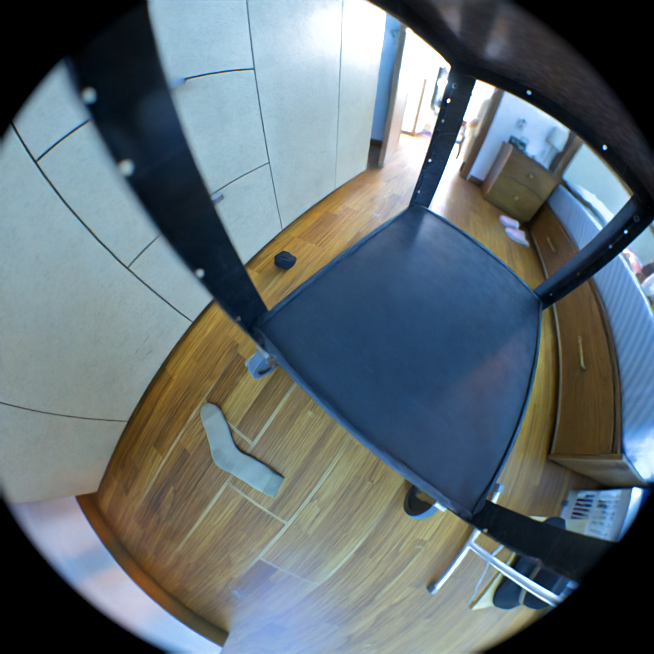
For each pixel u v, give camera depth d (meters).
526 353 0.290
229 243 0.180
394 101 0.628
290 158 0.451
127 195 0.170
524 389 0.254
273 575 0.200
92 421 0.207
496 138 0.724
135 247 0.234
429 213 0.501
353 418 0.256
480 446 0.218
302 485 0.345
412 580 0.173
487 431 0.229
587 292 0.323
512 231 0.786
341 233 0.713
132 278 0.254
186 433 0.383
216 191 0.335
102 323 0.217
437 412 0.254
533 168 0.549
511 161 0.636
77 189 0.086
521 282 0.386
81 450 0.161
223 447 0.371
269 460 0.372
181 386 0.442
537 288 0.356
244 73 0.164
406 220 0.471
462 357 0.294
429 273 0.381
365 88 0.434
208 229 0.150
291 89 0.268
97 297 0.193
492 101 0.491
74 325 0.157
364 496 0.330
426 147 1.701
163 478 0.308
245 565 0.209
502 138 0.688
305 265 0.634
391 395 0.270
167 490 0.292
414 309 0.339
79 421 0.170
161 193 0.093
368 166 1.098
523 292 0.372
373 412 0.259
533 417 0.370
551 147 0.424
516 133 0.569
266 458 0.374
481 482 0.186
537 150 0.540
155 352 0.377
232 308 0.253
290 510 0.312
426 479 0.204
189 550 0.201
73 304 0.148
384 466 0.365
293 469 0.364
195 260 0.160
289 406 0.436
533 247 0.816
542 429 0.341
